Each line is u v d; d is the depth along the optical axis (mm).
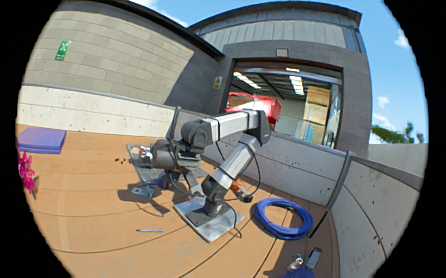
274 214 514
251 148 446
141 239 229
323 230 359
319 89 6718
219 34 3831
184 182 652
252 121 417
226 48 3554
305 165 716
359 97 1500
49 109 308
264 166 884
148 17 1714
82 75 1108
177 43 2470
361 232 139
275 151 848
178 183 622
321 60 1995
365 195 234
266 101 8755
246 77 12645
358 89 1499
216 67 3702
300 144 750
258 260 248
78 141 521
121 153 697
